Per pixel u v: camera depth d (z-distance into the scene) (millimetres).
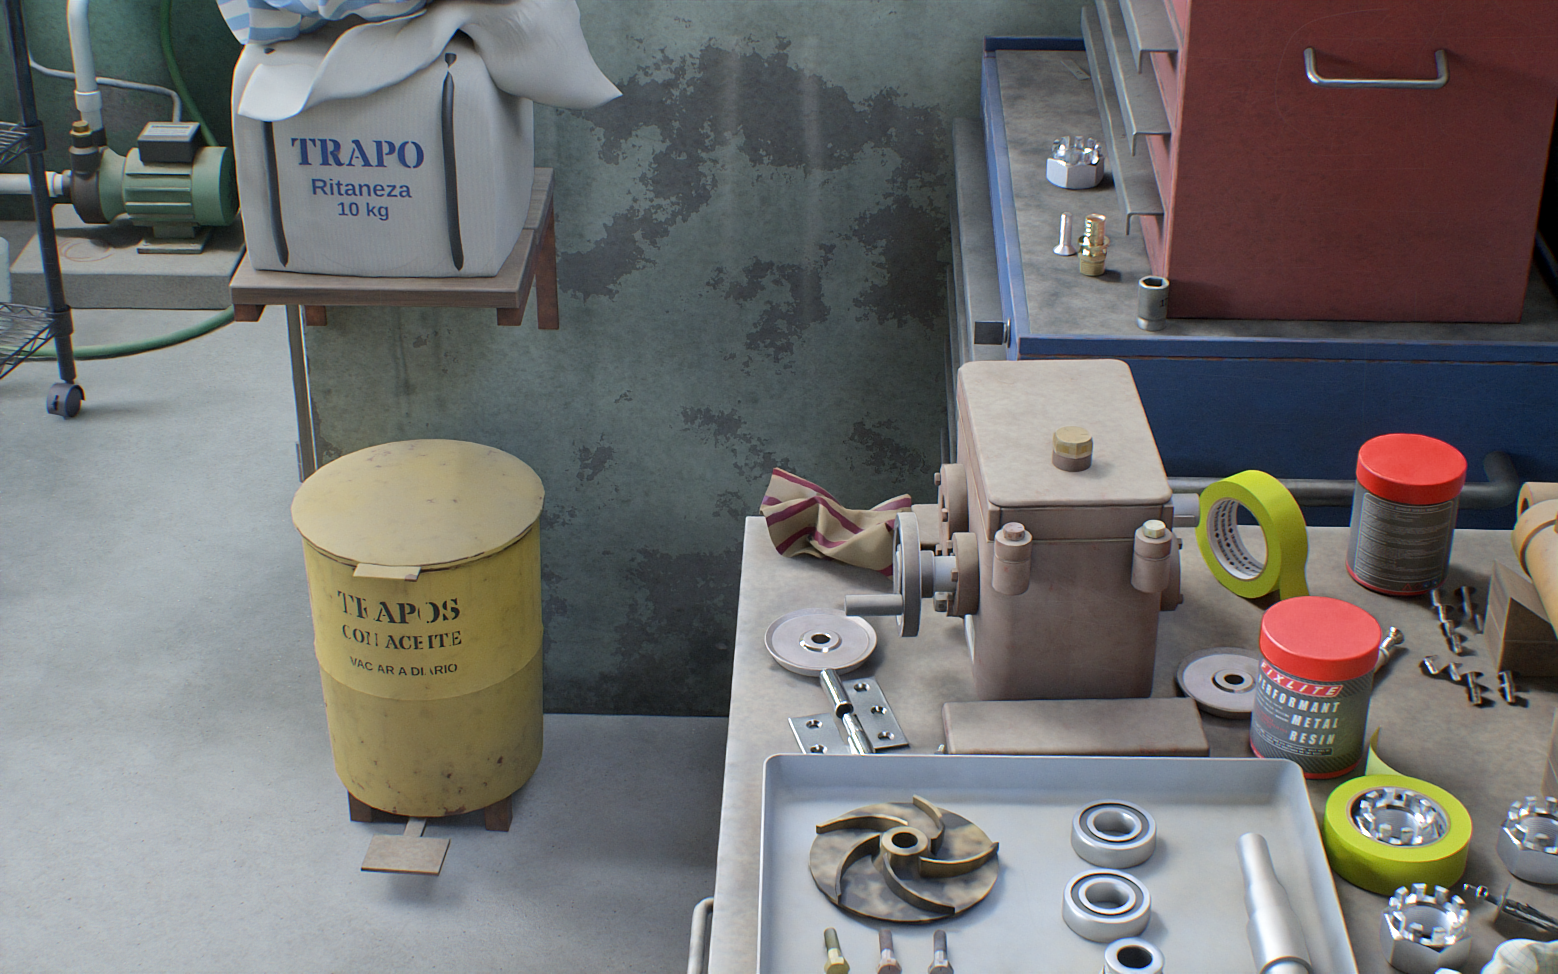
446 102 2462
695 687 3164
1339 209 1998
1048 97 2484
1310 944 1487
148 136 4185
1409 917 1488
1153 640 1680
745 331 2915
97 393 3959
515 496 2840
